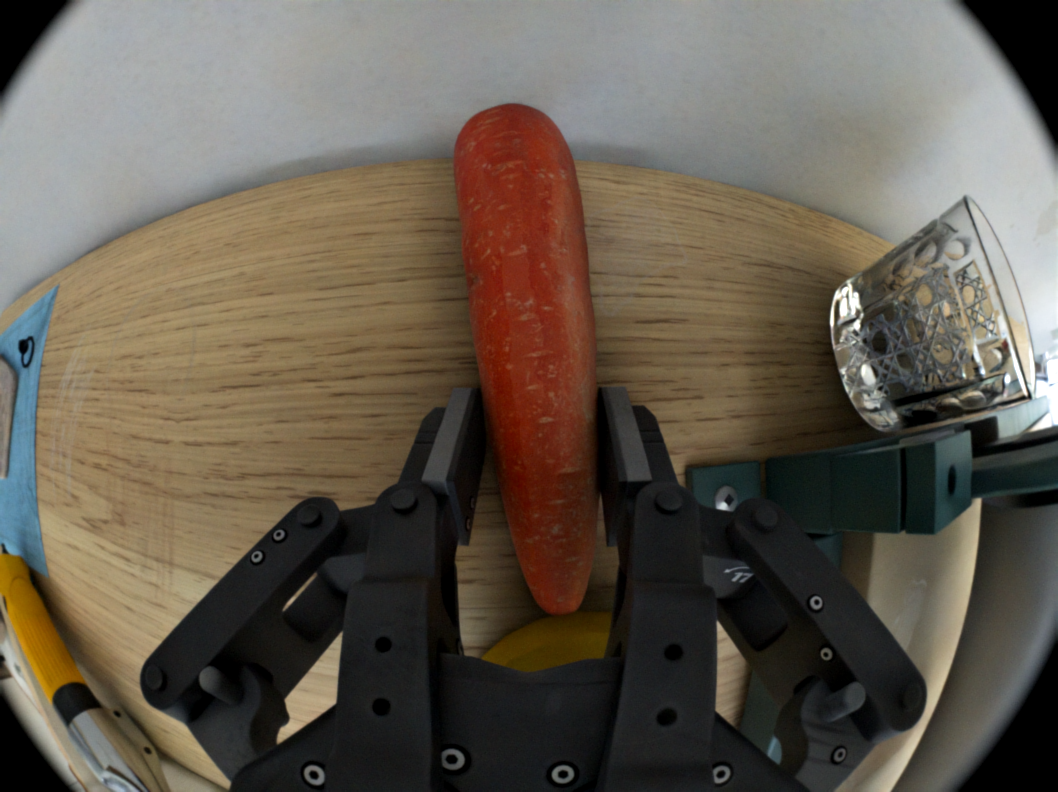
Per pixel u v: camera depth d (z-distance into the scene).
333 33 0.082
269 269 0.127
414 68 0.107
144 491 0.105
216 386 0.117
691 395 0.126
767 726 0.079
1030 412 0.109
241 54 0.075
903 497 0.056
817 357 0.134
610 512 0.082
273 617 0.050
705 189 0.147
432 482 0.076
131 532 0.101
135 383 0.114
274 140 0.127
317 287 0.126
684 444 0.123
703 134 0.137
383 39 0.090
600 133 0.146
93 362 0.113
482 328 0.097
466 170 0.100
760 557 0.052
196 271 0.125
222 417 0.115
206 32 0.057
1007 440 0.058
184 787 0.063
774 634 0.054
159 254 0.126
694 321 0.132
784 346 0.133
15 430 0.094
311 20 0.073
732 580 0.060
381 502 0.069
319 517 0.064
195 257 0.127
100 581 0.091
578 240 0.098
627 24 0.086
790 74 0.088
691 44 0.090
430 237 0.132
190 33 0.053
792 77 0.089
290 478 0.113
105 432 0.108
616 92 0.121
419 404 0.120
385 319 0.125
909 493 0.053
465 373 0.123
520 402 0.091
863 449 0.085
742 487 0.116
